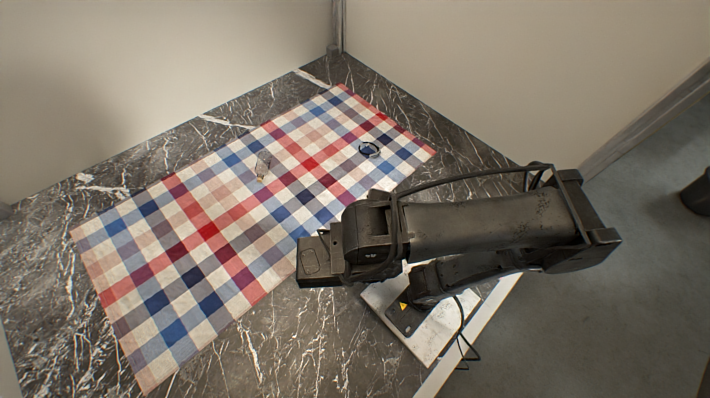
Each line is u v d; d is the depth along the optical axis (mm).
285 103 996
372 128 946
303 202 778
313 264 334
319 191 800
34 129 670
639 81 566
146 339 583
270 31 929
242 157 854
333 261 320
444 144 922
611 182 2015
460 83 870
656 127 559
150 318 605
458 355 596
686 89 499
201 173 816
